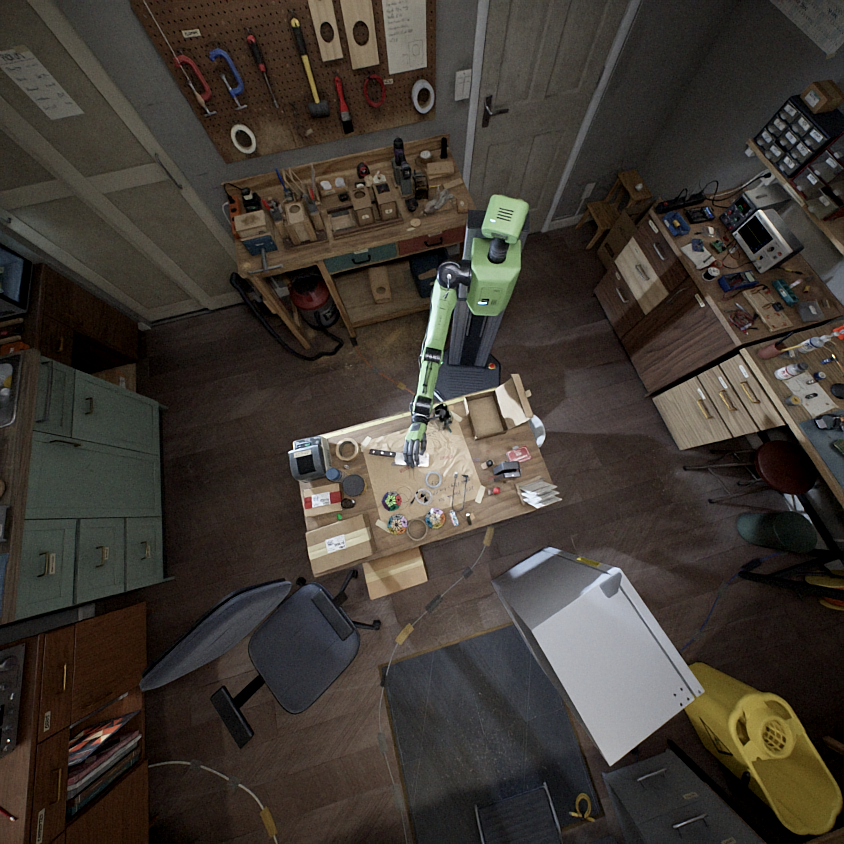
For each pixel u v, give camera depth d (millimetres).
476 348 1921
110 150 1541
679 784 1514
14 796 1211
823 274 1640
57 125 1414
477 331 1741
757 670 1827
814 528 1807
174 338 2570
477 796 1686
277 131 1614
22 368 1518
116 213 1790
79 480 1621
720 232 1779
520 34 1550
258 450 2277
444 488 1329
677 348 1942
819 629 1881
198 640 1043
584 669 1134
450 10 1405
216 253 2186
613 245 2533
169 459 2270
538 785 1695
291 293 2249
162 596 2005
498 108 1822
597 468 2191
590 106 1941
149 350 2542
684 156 2136
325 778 1721
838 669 1821
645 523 2077
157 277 2266
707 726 1600
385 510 1307
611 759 1057
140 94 1380
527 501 1257
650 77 1890
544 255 2746
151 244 2002
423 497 1319
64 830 1293
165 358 2517
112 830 1436
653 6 1588
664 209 1799
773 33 1580
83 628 1540
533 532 2075
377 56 1448
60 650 1431
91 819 1376
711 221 1804
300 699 1437
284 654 1497
